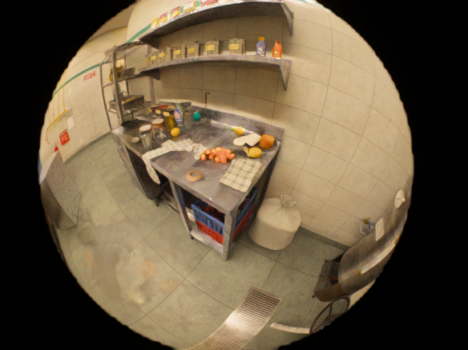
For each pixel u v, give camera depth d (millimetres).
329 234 1051
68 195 993
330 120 669
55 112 1091
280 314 637
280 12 381
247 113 975
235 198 552
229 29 662
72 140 1928
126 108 1230
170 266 979
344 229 921
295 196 1096
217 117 1108
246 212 1032
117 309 441
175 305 701
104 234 1063
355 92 481
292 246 1154
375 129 487
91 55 1299
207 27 712
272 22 506
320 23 341
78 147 2154
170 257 1046
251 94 880
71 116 1668
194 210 943
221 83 950
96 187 1554
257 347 325
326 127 706
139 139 903
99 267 747
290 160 971
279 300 752
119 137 940
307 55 541
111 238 1054
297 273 932
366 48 216
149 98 1539
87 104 1992
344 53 387
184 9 540
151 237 1170
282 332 457
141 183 1184
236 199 548
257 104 897
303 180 983
